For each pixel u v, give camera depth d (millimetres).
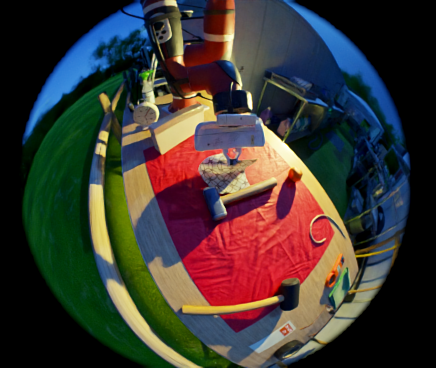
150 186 381
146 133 521
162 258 274
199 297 226
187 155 458
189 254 288
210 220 342
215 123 275
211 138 294
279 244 312
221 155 393
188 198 371
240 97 236
